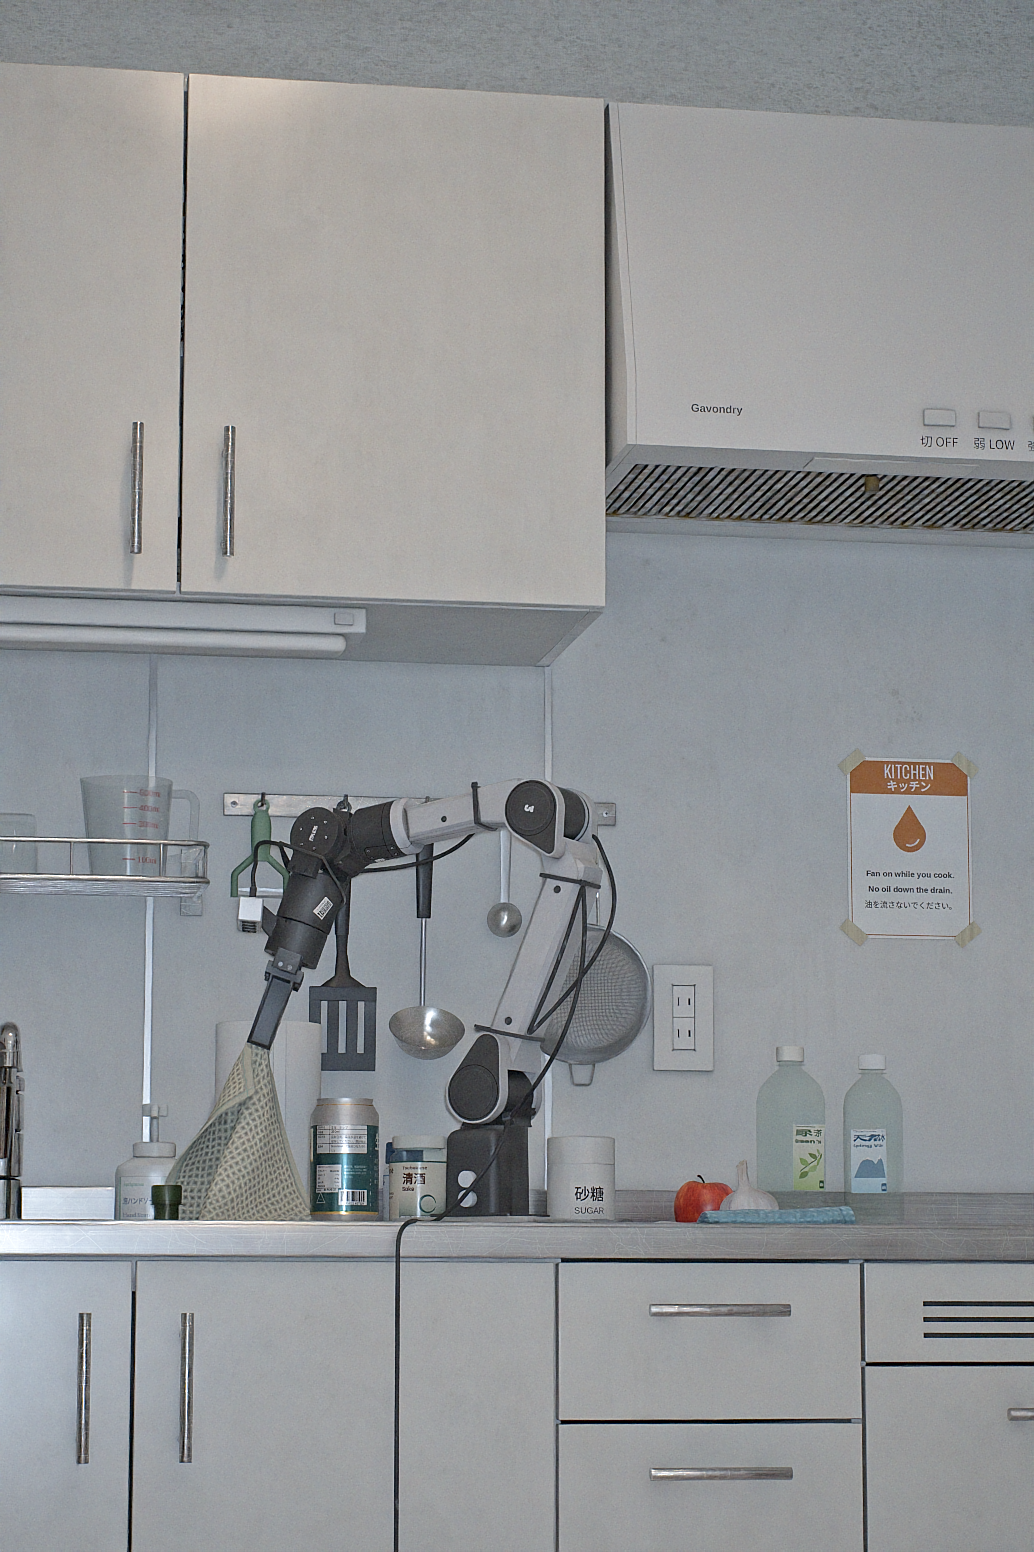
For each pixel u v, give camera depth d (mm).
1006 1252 3446
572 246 3783
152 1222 3317
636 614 4094
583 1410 3363
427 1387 3340
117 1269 3307
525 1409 3353
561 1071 4000
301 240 3732
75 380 3668
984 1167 4069
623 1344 3378
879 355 3759
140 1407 3292
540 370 3757
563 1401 3360
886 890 4096
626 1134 4003
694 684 4093
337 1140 3398
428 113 3777
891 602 4149
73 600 3670
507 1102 3510
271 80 3752
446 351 3742
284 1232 3328
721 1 4229
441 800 3594
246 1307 3322
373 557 3696
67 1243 3292
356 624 3718
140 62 4094
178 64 4101
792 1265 3418
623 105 3835
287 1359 3321
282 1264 3334
